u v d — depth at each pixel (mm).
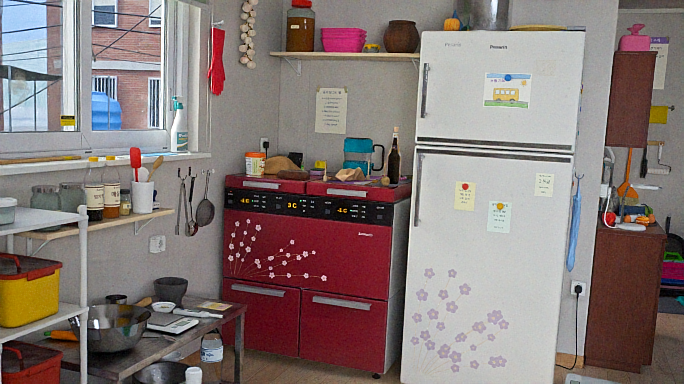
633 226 3495
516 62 2829
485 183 2931
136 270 2877
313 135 4005
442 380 3100
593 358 3621
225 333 3520
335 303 3237
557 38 2760
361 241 3190
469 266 2996
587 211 3498
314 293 3309
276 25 3935
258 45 3745
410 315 3121
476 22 3154
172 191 3079
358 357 3261
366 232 3176
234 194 3409
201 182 3309
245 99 3659
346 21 3854
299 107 4018
